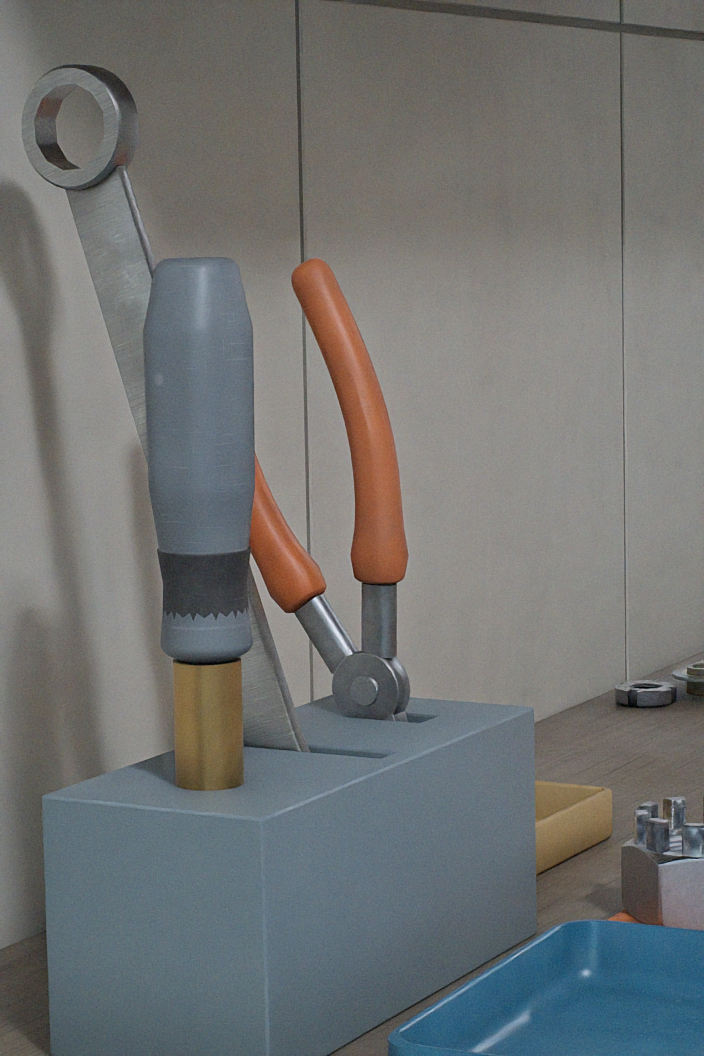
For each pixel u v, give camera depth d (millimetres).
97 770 908
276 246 999
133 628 924
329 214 1033
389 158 1074
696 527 1378
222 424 725
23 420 864
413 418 1100
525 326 1190
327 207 1031
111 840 729
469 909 816
